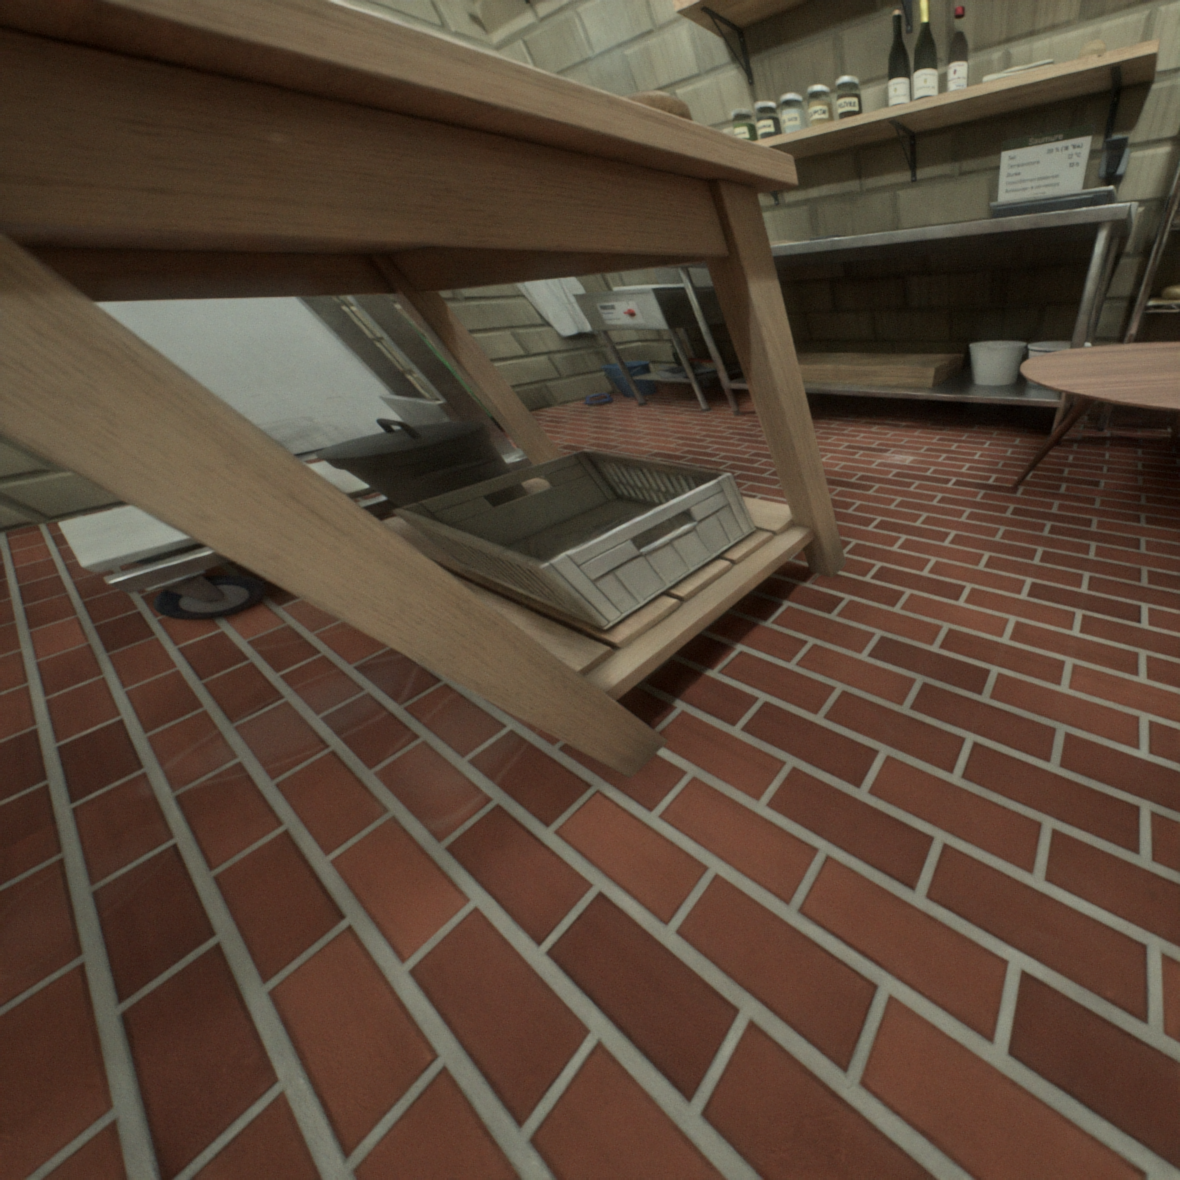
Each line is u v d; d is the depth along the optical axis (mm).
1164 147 1326
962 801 494
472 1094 327
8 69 167
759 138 1783
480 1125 315
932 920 403
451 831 495
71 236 516
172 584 811
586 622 573
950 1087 319
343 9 202
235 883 460
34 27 166
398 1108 323
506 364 2334
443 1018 363
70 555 1170
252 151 216
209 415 217
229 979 392
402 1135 313
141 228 197
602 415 2325
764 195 1932
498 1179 295
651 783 532
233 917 433
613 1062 338
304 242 643
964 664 672
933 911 409
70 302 181
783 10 1471
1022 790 502
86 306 184
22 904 453
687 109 409
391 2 1706
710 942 397
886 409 2117
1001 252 1697
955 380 1812
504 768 559
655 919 414
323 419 1919
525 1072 335
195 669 752
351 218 248
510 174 303
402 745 597
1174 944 380
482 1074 336
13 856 495
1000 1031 341
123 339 193
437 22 1820
